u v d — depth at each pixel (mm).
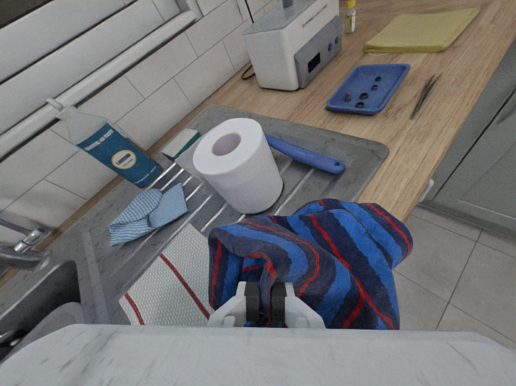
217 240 225
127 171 395
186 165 286
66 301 423
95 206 464
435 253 896
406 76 338
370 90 347
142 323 245
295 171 311
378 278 181
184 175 417
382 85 343
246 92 530
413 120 280
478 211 769
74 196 473
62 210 468
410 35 386
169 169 453
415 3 473
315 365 65
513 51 423
